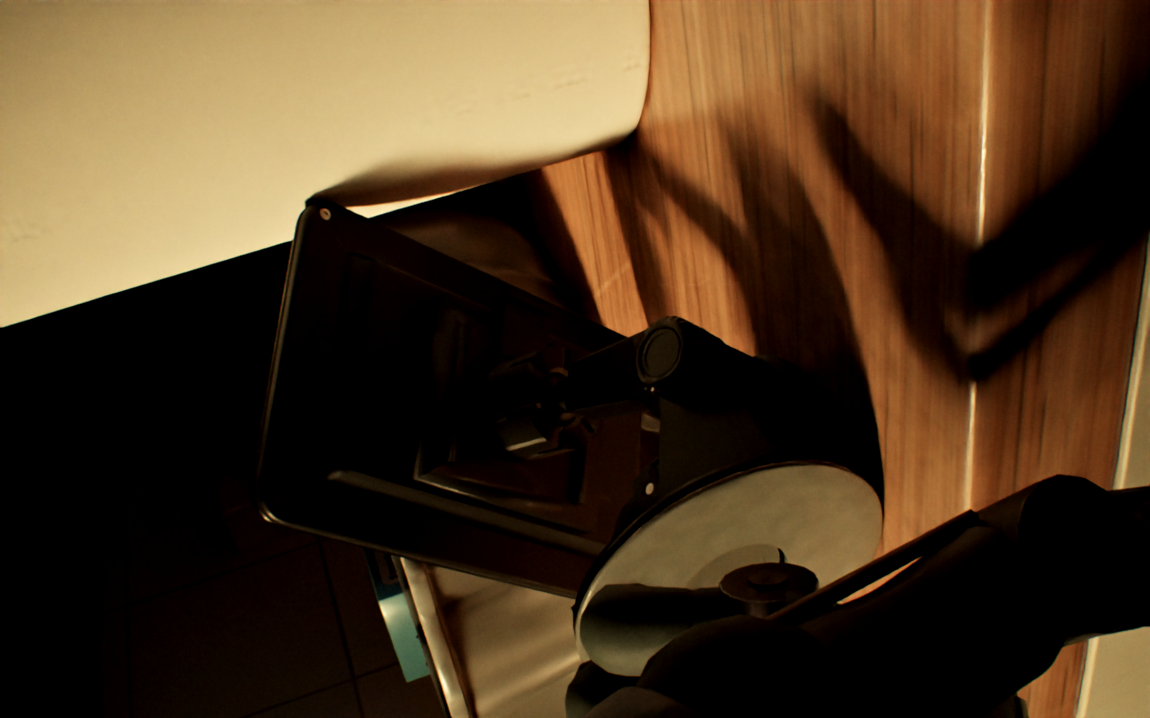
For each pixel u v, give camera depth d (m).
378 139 0.276
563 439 0.290
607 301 0.411
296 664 0.781
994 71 0.161
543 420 0.287
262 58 0.251
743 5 0.228
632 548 0.214
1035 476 0.207
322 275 0.280
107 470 1.004
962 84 0.165
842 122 0.204
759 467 0.214
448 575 0.387
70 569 0.916
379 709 0.739
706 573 0.235
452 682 0.391
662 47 0.278
